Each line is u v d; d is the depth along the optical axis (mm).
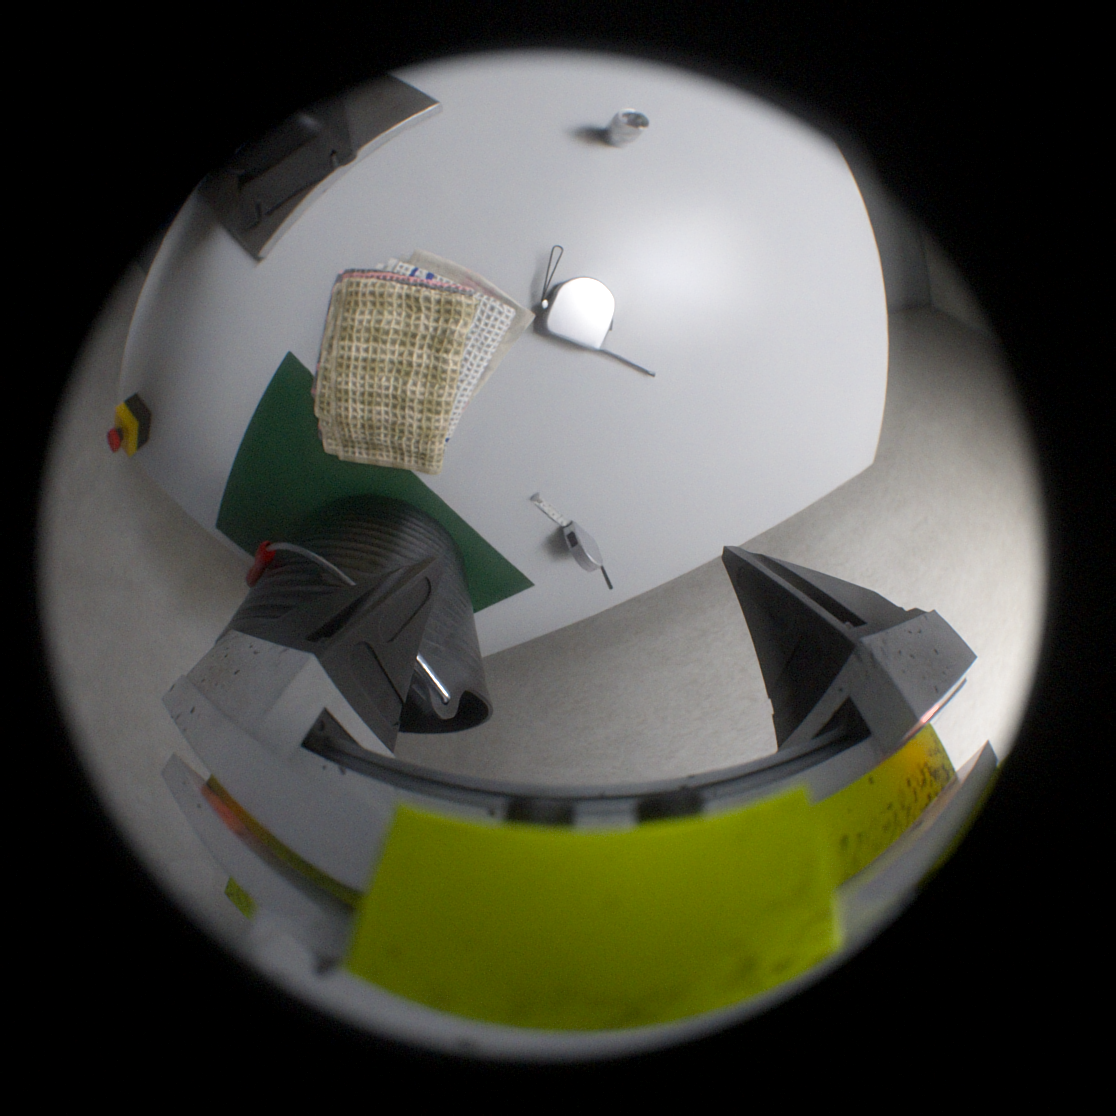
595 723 575
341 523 253
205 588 476
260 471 256
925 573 244
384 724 58
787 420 295
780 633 54
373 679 58
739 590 77
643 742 495
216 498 258
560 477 348
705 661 521
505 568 453
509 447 310
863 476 442
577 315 196
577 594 534
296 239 85
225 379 156
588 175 96
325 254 113
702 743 430
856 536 413
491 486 345
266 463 251
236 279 79
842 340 182
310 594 174
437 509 355
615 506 391
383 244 127
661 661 578
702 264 160
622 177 94
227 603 540
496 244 151
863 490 432
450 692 198
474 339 206
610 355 242
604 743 537
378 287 139
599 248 159
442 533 346
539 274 178
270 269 95
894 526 341
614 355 243
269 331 146
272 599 161
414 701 397
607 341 231
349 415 218
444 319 170
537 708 673
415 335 178
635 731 519
